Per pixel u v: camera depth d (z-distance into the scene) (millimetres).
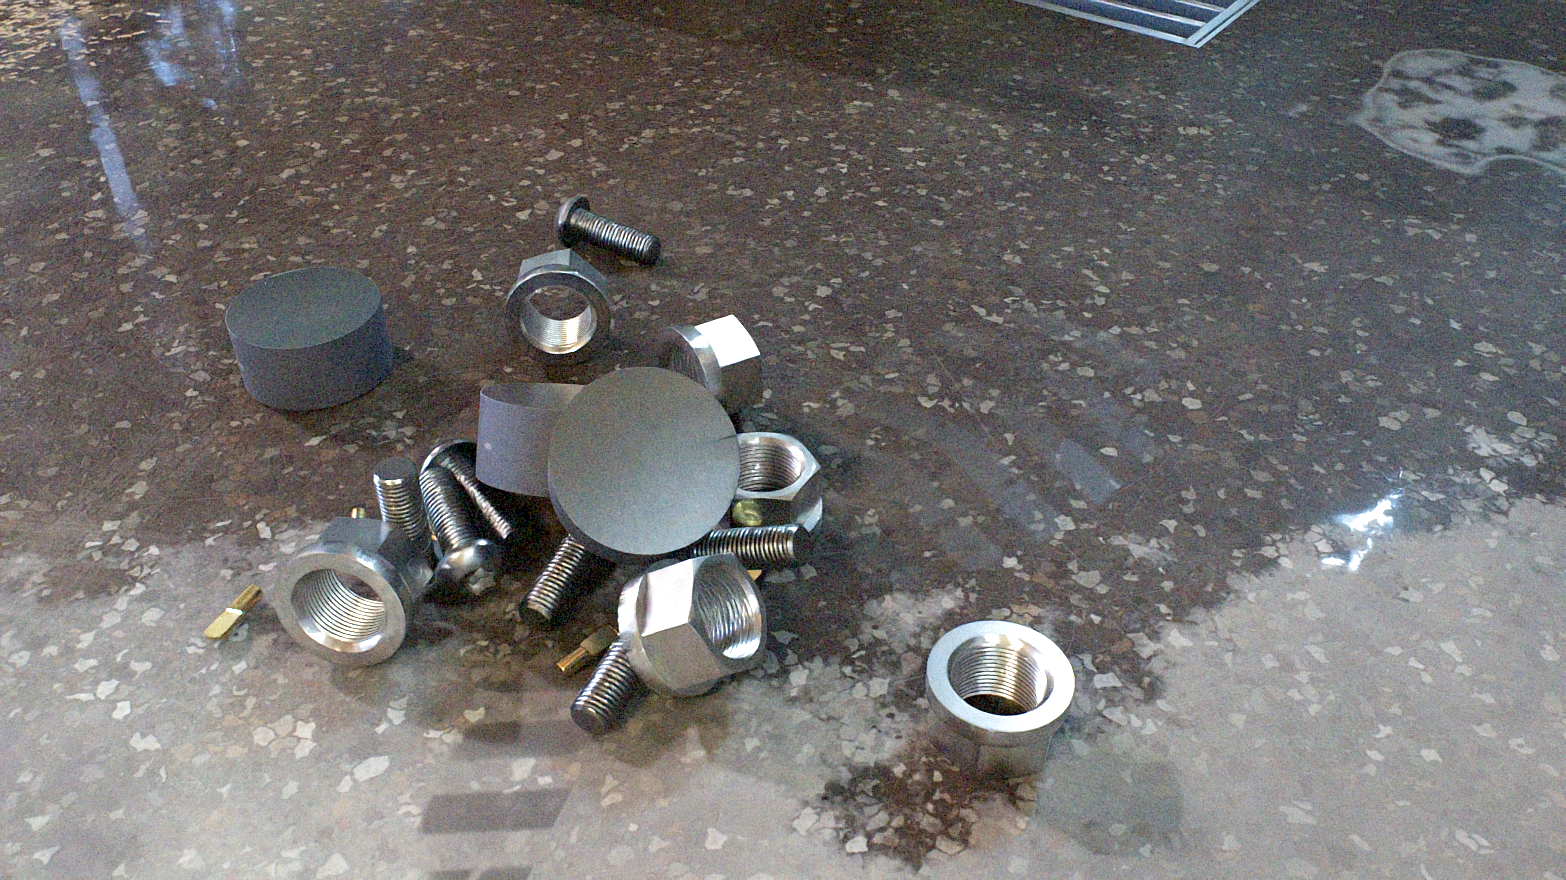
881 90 648
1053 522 408
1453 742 343
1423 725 348
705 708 351
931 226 547
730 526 388
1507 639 371
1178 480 423
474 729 344
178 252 528
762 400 434
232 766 335
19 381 461
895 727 346
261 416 446
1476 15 727
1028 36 701
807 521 397
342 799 328
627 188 570
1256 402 455
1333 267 523
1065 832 322
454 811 325
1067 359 474
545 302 501
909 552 397
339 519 362
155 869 313
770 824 323
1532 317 497
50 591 383
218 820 323
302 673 359
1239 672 361
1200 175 582
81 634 370
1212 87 653
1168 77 662
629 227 520
